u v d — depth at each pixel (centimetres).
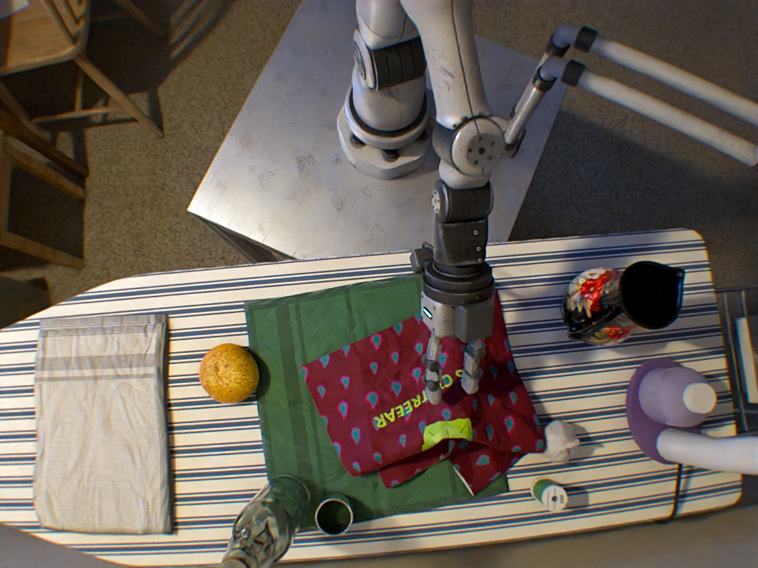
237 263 150.7
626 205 153.1
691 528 64.0
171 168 155.9
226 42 163.3
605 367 58.5
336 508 56.0
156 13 165.6
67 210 153.9
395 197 70.9
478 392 53.7
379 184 71.3
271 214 70.6
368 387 57.3
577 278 55.4
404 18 42.0
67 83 161.5
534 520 55.7
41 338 58.4
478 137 35.3
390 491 56.3
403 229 70.2
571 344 59.0
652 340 59.0
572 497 56.1
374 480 56.5
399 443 52.7
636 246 60.9
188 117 158.8
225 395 55.3
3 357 59.1
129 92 160.5
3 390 58.4
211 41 163.4
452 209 39.3
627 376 58.3
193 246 151.6
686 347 58.8
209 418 57.8
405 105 57.8
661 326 44.4
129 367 57.9
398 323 59.0
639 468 56.5
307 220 70.5
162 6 166.1
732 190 153.9
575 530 55.5
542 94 48.0
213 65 161.8
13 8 115.6
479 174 37.3
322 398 57.6
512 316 59.6
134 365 57.9
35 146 130.3
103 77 128.2
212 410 58.0
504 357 58.4
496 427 53.3
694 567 52.5
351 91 62.7
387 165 66.9
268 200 71.0
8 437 57.4
